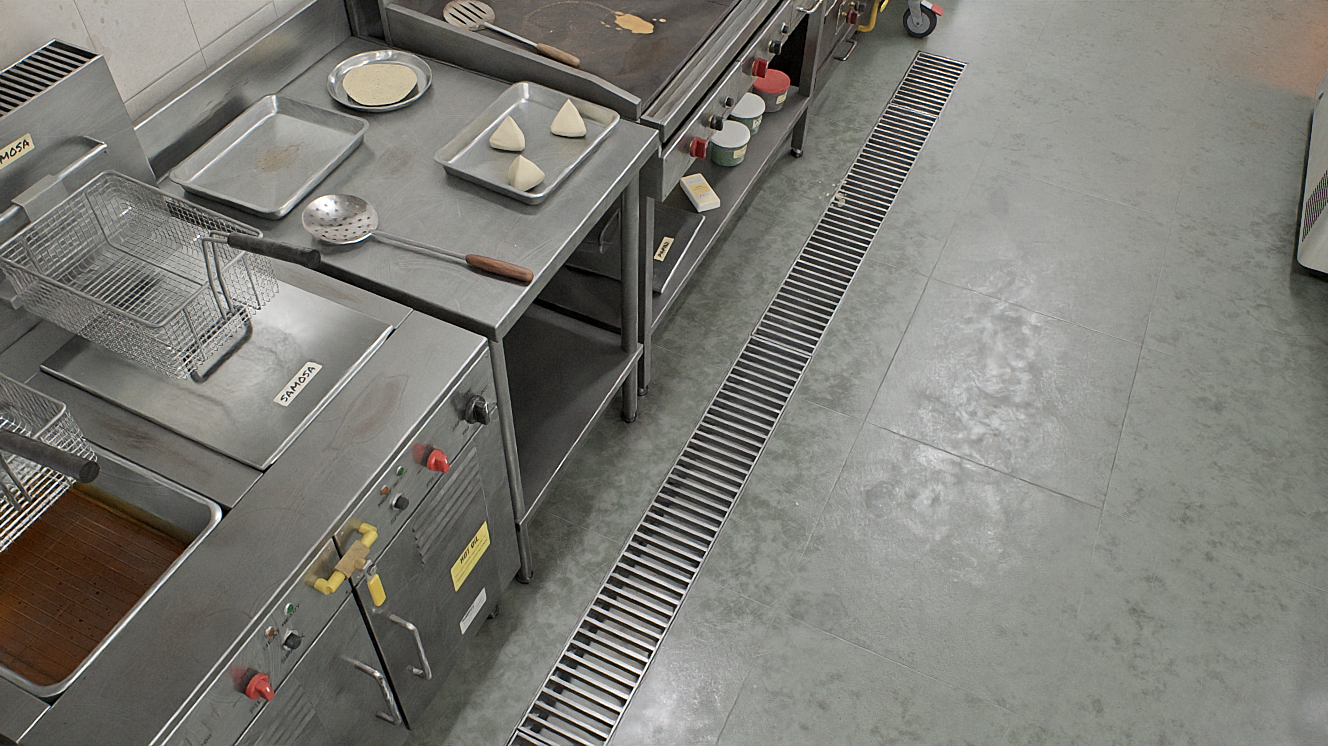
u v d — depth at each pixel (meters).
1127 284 3.021
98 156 1.639
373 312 1.676
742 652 2.234
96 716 1.229
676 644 2.243
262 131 1.984
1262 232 3.188
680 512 2.581
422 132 1.995
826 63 3.405
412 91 2.082
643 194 2.188
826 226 3.162
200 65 1.922
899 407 2.695
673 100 2.153
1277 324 2.927
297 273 1.731
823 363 2.790
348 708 1.648
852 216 3.207
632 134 2.006
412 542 1.652
